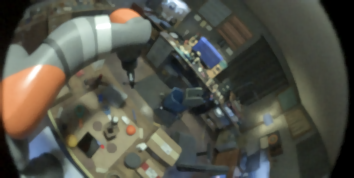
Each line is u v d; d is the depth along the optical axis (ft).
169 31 7.082
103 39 0.624
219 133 8.331
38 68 0.210
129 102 2.567
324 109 1.398
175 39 7.163
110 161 1.646
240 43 5.861
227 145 6.607
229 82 6.737
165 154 2.117
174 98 7.046
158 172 1.946
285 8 1.409
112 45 0.740
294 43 2.384
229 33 5.893
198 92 6.145
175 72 9.459
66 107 1.491
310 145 2.201
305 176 1.357
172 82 8.153
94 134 1.703
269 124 6.327
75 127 1.487
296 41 2.125
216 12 5.528
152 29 7.725
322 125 1.605
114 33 0.687
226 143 6.621
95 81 2.151
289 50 3.294
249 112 7.871
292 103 5.164
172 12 6.973
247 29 5.128
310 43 1.237
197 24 6.779
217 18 5.733
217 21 5.857
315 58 1.310
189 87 9.687
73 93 1.708
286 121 5.283
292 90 4.889
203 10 5.843
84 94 1.889
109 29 0.623
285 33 2.658
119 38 0.747
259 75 6.074
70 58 0.428
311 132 2.621
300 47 2.054
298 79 3.826
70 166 1.200
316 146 1.724
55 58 0.311
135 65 1.437
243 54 6.173
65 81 0.461
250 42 5.582
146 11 6.989
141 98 6.143
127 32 0.777
